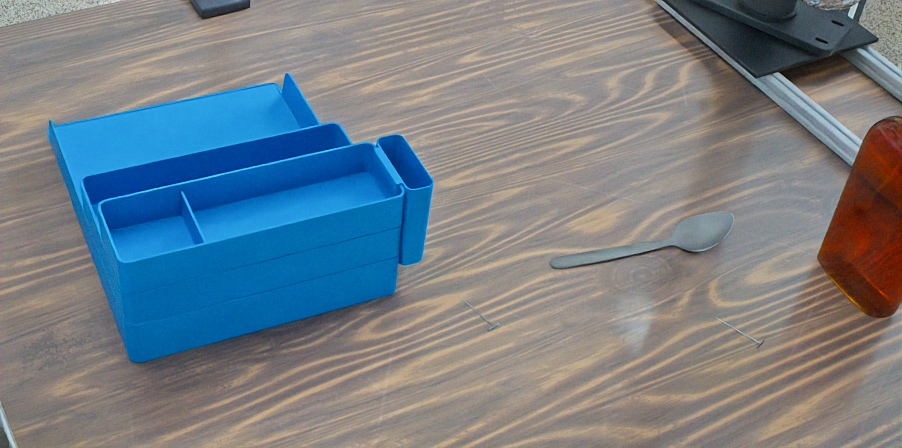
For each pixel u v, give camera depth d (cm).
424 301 109.8
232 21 139.5
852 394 106.1
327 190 107.2
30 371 100.1
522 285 112.4
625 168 126.1
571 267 114.7
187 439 96.6
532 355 106.2
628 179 124.9
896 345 110.9
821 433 102.7
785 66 137.8
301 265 102.6
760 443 101.3
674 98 135.9
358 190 107.6
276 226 98.5
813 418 103.8
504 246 116.0
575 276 113.9
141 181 109.1
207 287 99.5
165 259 95.5
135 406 98.5
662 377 105.7
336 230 101.7
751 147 130.6
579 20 145.8
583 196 122.3
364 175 109.1
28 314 104.6
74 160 118.8
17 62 130.5
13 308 105.0
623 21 146.5
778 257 118.2
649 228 119.7
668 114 133.6
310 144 115.0
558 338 108.0
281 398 100.4
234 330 104.2
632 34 144.6
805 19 143.5
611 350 107.5
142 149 120.9
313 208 105.4
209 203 103.9
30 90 127.1
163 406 98.7
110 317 105.2
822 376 107.4
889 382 107.5
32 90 127.2
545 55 139.8
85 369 100.8
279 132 124.7
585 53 140.8
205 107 126.6
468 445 98.6
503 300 110.8
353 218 101.7
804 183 126.9
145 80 130.0
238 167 113.0
